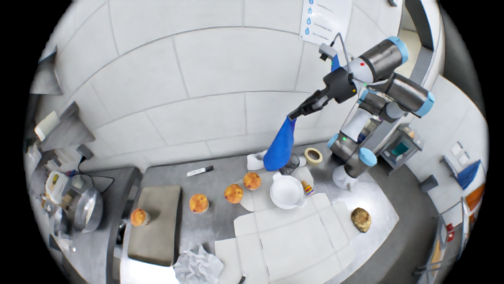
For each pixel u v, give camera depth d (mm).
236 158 537
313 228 296
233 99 347
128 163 408
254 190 413
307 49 259
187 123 365
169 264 174
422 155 958
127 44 116
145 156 414
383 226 234
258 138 516
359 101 306
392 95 129
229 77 290
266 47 244
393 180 1187
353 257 190
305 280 172
